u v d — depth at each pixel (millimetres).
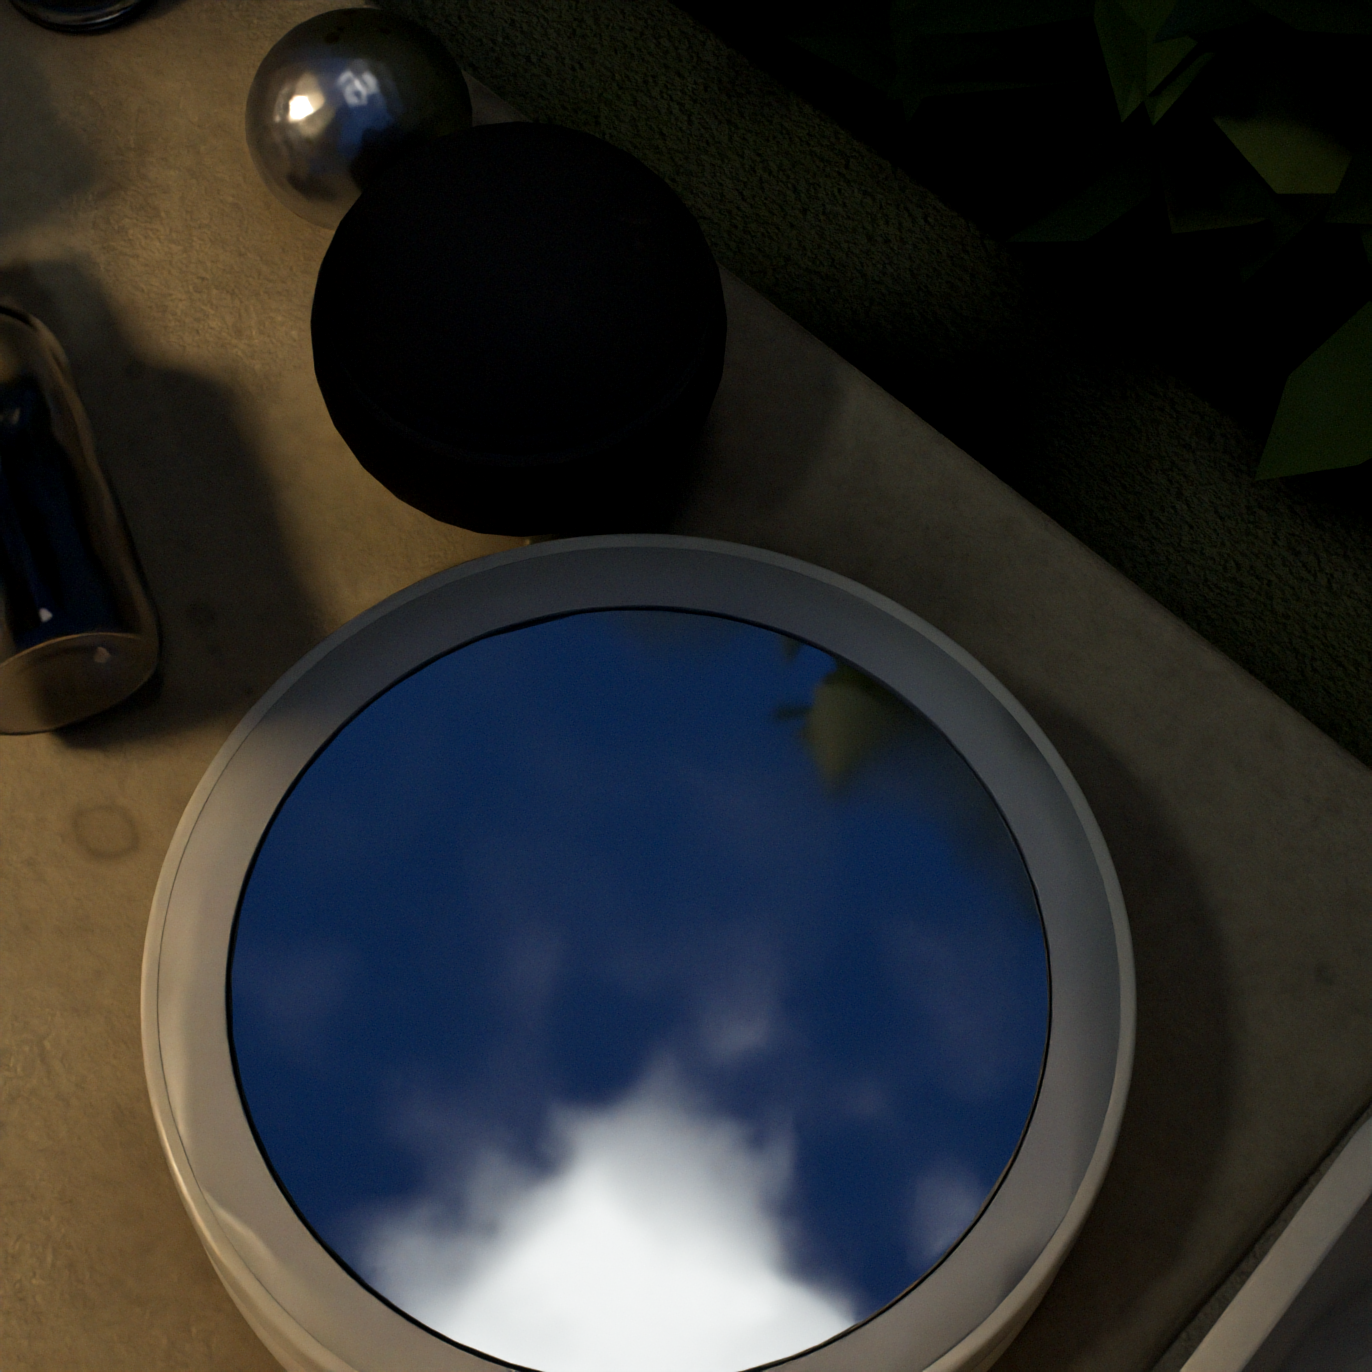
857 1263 468
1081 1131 477
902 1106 478
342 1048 480
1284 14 710
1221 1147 536
